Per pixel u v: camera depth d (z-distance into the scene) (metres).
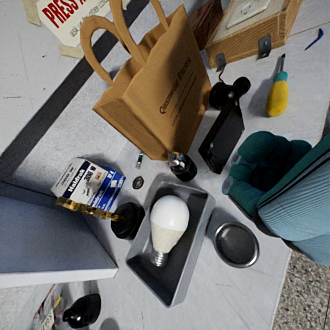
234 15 0.342
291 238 0.051
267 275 0.153
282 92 0.216
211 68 0.404
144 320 0.199
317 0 0.302
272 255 0.158
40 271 0.175
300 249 0.060
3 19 0.222
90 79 0.379
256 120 0.248
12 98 0.245
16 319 0.365
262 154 0.088
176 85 0.251
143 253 0.246
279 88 0.222
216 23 0.503
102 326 0.229
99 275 0.237
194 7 0.593
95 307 0.239
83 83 0.370
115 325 0.218
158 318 0.191
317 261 0.057
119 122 0.253
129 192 0.351
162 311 0.192
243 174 0.092
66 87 0.347
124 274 0.251
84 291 0.283
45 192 0.359
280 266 0.151
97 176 0.326
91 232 0.352
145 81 0.201
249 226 0.182
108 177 0.348
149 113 0.214
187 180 0.261
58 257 0.213
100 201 0.343
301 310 0.662
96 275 0.232
